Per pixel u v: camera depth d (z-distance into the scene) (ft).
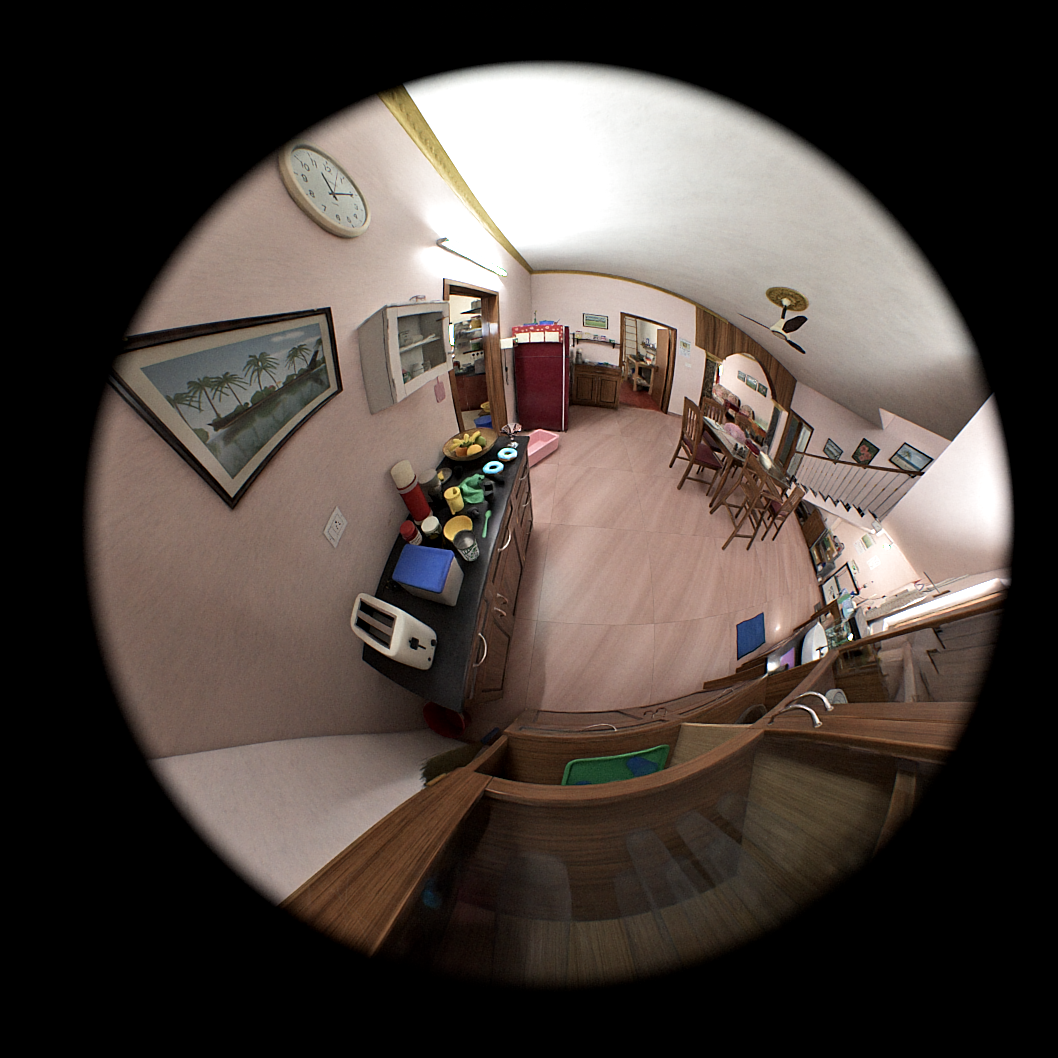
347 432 1.442
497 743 1.054
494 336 4.878
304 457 0.822
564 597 4.994
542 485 7.224
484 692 2.343
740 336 3.894
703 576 5.064
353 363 0.964
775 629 3.221
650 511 6.523
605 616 4.672
